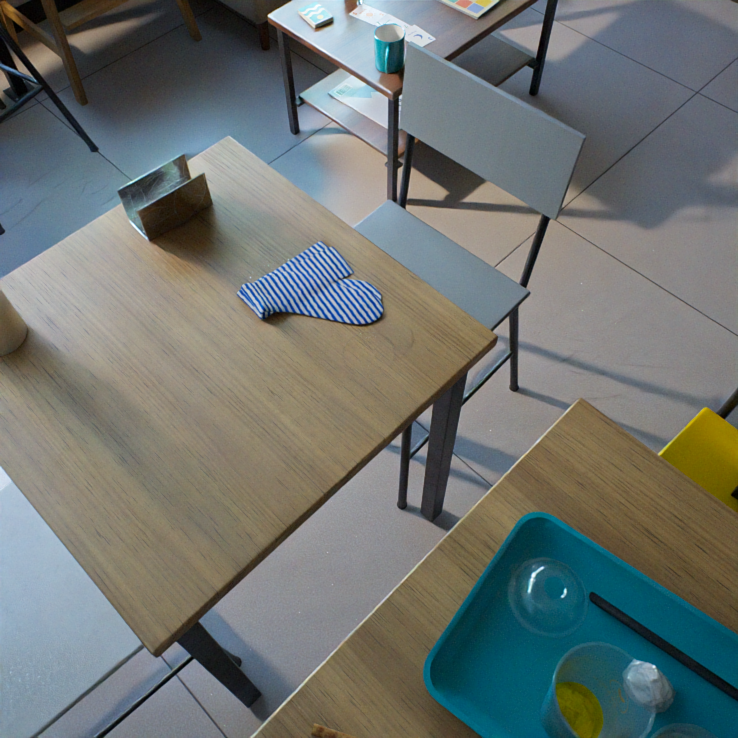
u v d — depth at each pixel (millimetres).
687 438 1341
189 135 2469
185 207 1238
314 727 832
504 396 1916
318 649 1593
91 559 951
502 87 2571
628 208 2258
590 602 908
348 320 1140
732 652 870
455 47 2016
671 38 2695
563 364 1965
